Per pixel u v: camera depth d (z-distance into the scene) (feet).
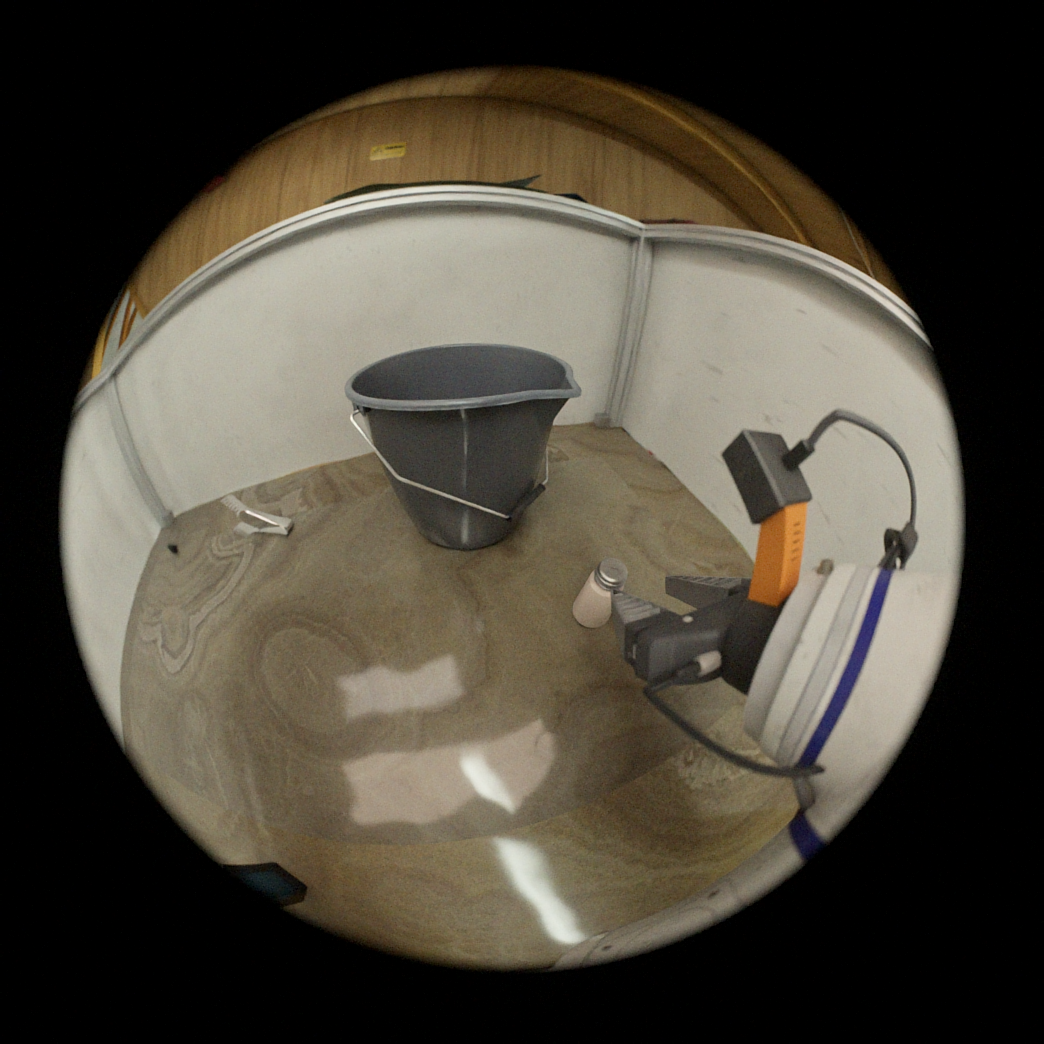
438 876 0.390
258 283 0.894
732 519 1.698
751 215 1.988
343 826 0.480
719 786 0.598
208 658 0.813
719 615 0.419
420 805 0.639
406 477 1.090
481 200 1.004
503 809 0.659
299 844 0.309
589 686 1.037
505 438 0.977
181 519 1.526
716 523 1.783
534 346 2.075
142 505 1.068
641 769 0.750
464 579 1.407
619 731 0.885
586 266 1.632
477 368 1.557
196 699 0.603
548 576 1.441
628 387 2.429
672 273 1.432
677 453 2.118
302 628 1.109
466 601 1.318
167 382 0.833
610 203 2.458
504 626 1.236
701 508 1.895
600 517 1.767
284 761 0.615
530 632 1.219
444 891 0.328
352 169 1.113
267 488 1.879
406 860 0.428
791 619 0.230
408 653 1.108
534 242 1.419
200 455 1.438
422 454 0.965
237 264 0.664
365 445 2.178
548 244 1.450
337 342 1.521
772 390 1.119
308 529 1.579
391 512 1.724
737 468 0.359
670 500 1.938
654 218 2.672
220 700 0.683
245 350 1.187
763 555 0.339
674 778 0.691
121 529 0.689
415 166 1.462
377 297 1.421
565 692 1.021
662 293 1.636
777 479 0.293
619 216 1.199
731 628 0.368
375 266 1.248
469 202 1.038
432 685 1.017
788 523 0.290
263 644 0.993
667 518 1.794
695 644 0.385
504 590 1.373
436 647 1.142
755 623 0.324
